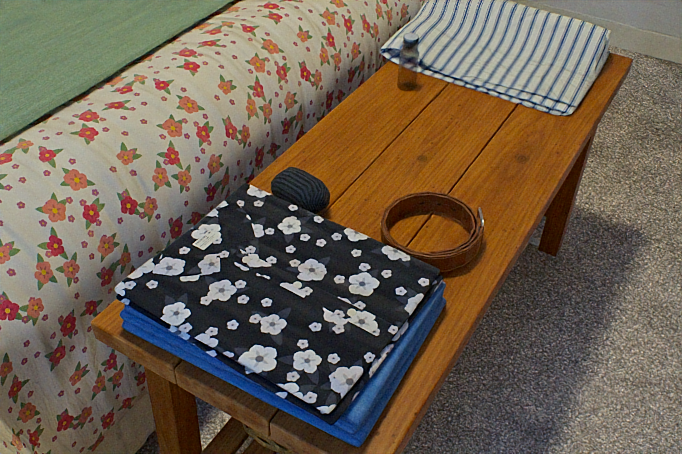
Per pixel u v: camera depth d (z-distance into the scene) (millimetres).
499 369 1434
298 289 822
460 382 1409
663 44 2390
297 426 761
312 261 858
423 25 1381
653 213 1809
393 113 1225
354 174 1094
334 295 817
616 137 2062
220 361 789
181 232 1083
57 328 921
